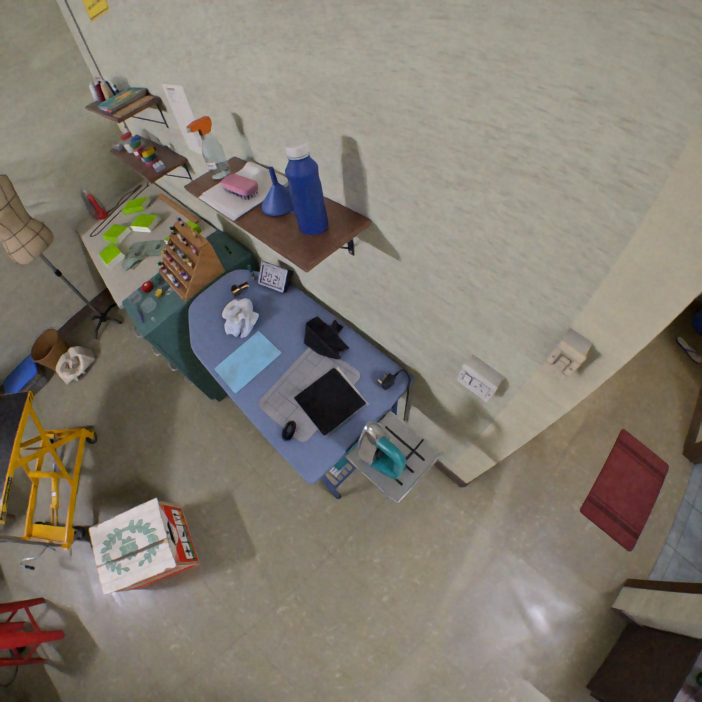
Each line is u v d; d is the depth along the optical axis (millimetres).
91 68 1430
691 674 606
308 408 1064
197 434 1900
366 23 382
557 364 538
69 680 1132
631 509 1403
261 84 642
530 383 701
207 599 1418
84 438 1806
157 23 699
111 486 1758
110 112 1050
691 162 231
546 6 229
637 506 1403
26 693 1041
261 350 1198
